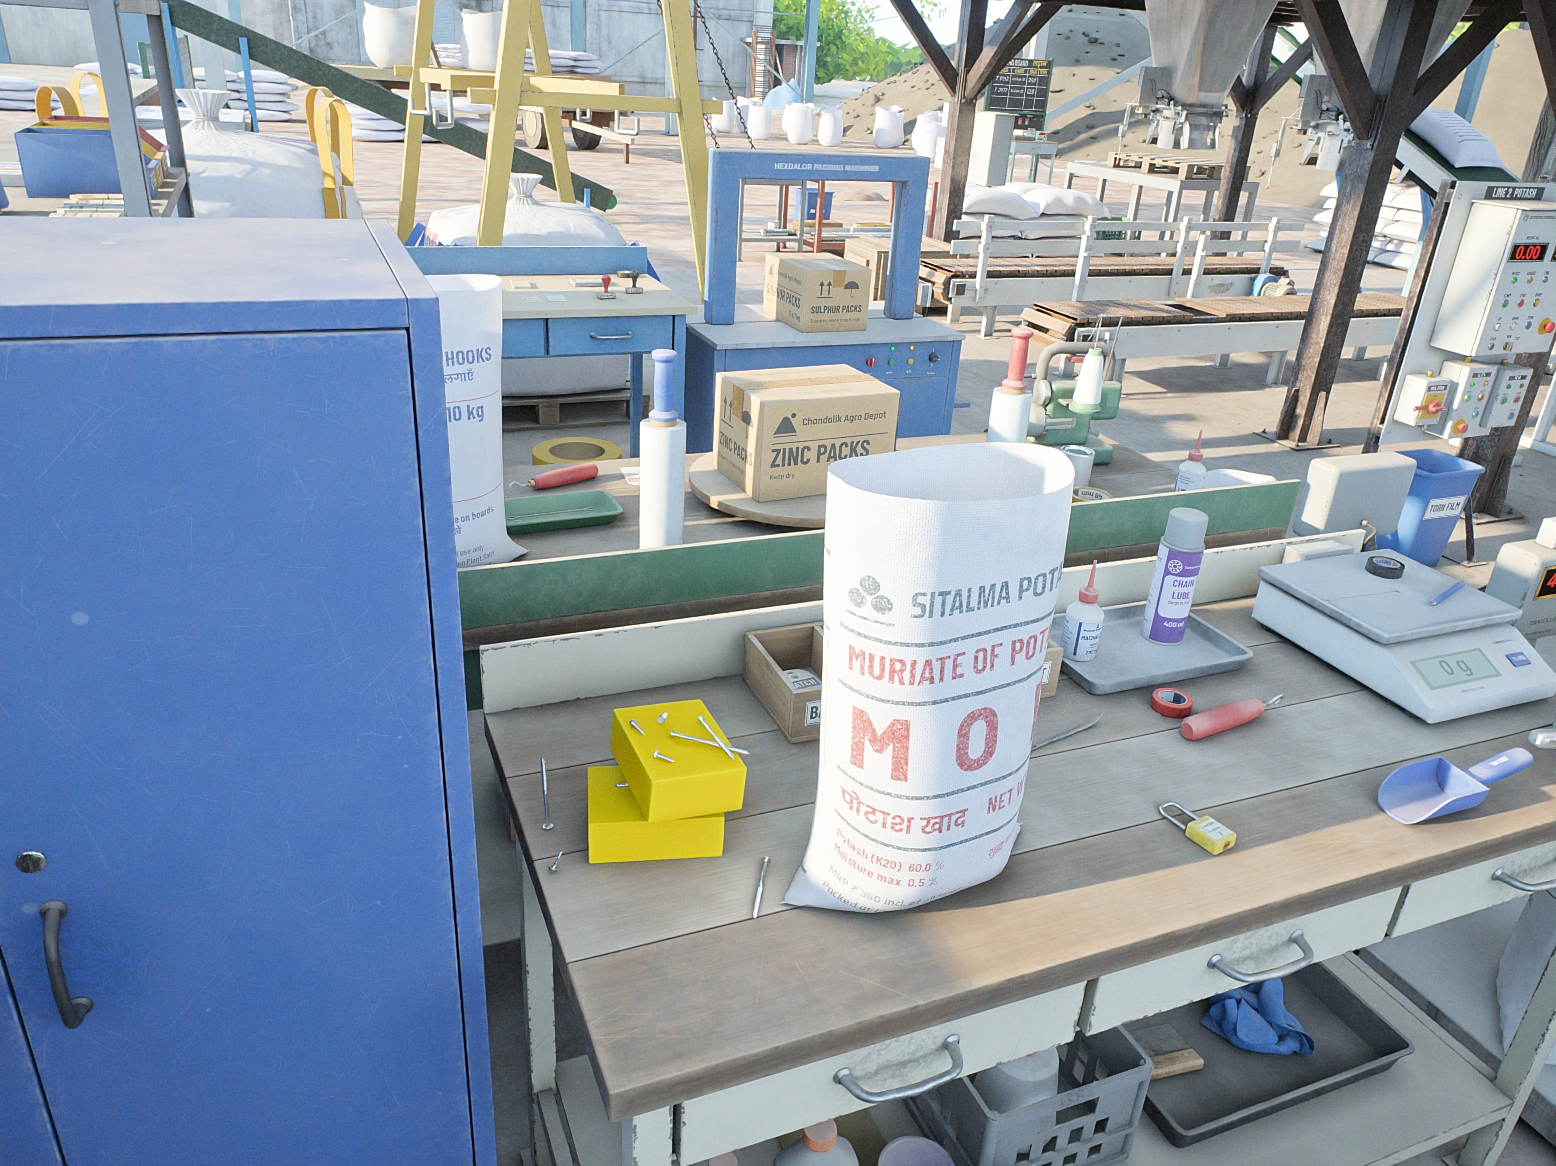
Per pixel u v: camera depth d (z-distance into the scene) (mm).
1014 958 1154
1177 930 1211
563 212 5303
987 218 7397
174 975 1034
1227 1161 1713
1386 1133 1777
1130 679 1648
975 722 1115
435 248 3891
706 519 2190
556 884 1214
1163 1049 1887
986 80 8445
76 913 973
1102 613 1721
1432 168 8491
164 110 2899
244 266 939
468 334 1727
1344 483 2491
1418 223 11979
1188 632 1854
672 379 1822
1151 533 2206
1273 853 1339
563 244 5087
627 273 4104
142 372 820
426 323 882
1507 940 2337
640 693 1584
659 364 1806
